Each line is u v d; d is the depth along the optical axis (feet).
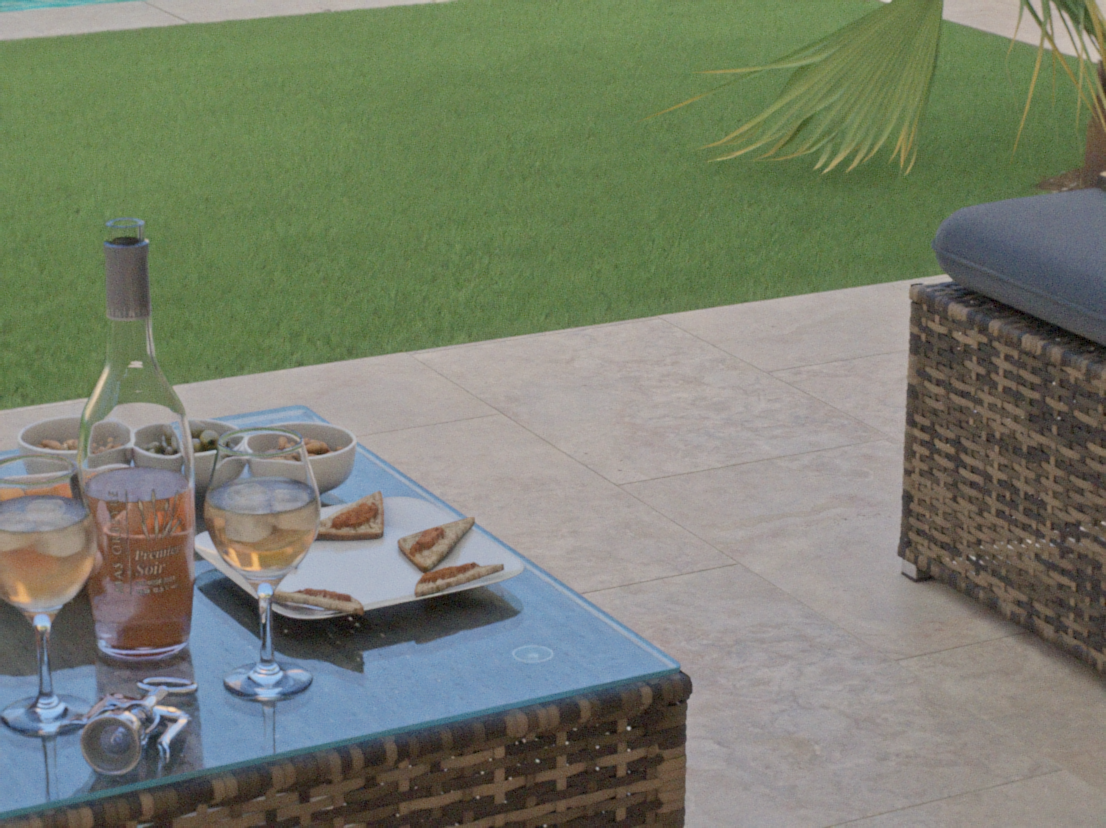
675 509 11.189
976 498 10.608
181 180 16.424
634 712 6.585
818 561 10.659
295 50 20.050
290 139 17.413
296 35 20.612
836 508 11.207
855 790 8.800
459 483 11.465
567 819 6.576
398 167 16.866
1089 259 9.414
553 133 17.612
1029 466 9.696
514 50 20.134
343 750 6.251
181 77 19.190
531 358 13.091
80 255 14.795
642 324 13.623
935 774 8.911
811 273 14.643
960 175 16.667
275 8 21.654
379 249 14.966
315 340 13.400
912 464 10.340
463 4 21.956
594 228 15.336
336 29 20.799
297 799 6.216
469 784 6.414
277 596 6.860
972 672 9.674
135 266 6.414
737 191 16.235
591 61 19.771
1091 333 9.324
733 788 8.811
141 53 19.960
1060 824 8.580
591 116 18.028
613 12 21.585
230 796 6.121
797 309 13.879
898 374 12.882
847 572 10.553
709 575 10.517
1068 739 9.161
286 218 15.576
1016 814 8.644
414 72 19.351
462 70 19.511
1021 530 9.786
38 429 7.824
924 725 9.261
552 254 14.893
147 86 19.008
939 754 9.051
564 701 6.509
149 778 6.117
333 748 6.266
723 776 8.892
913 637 9.963
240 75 19.258
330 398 12.511
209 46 20.273
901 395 12.588
